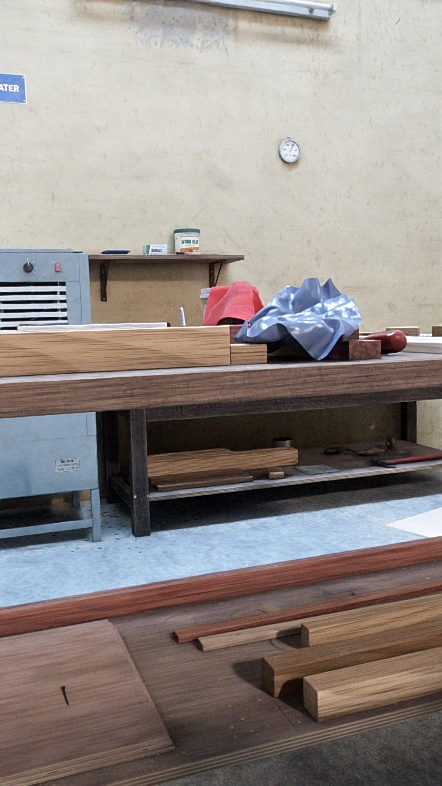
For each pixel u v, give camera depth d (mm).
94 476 2531
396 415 3687
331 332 795
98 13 2998
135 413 2554
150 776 859
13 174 2934
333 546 2427
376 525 2656
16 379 661
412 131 3577
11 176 2932
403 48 3519
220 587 1396
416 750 1272
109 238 3094
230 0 3157
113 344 734
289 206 3377
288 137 3341
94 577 2195
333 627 1161
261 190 3321
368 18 3439
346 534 2558
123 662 1120
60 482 2491
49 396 657
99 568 2276
